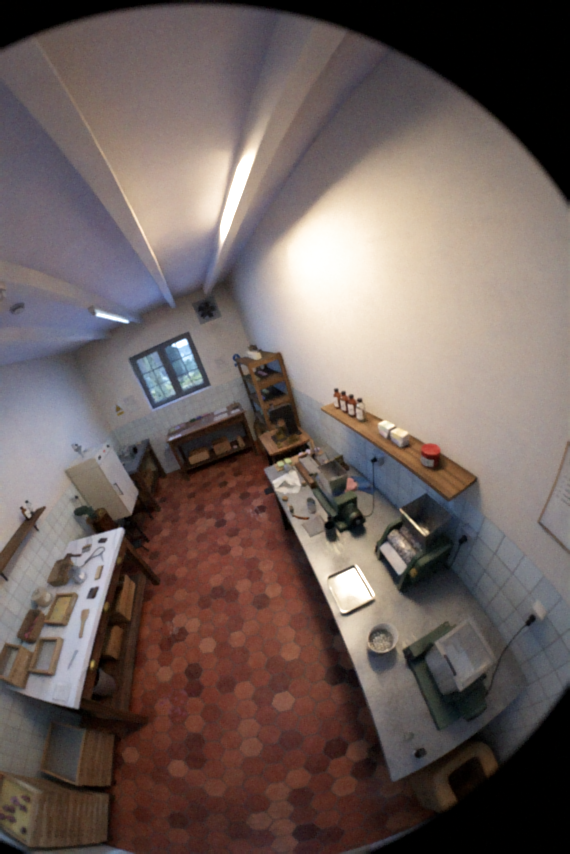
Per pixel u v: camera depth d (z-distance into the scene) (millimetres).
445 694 304
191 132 433
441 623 611
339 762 535
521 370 305
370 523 1337
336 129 363
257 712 1106
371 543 1216
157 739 1046
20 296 1165
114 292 2097
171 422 4684
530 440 320
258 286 2353
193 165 648
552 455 232
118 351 4114
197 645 1803
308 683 1174
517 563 359
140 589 2405
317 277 1264
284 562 2279
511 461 415
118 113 267
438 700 324
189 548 3000
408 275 618
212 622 1978
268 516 2959
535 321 196
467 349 506
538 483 293
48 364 3223
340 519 1423
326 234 936
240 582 2280
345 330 1273
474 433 585
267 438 2820
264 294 2309
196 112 331
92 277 1506
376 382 1184
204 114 345
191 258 1996
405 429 1055
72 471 2895
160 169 623
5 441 2077
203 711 1223
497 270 247
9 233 592
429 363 730
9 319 1367
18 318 1451
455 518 765
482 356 449
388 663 621
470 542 626
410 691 451
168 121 355
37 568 1886
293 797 403
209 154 588
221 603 2137
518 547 367
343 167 514
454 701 269
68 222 748
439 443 812
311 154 588
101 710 968
